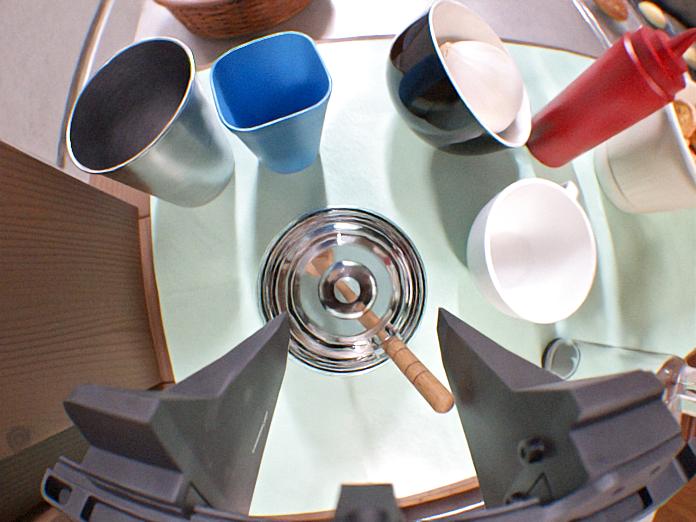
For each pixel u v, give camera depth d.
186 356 0.238
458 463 0.243
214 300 0.242
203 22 0.297
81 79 0.376
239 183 0.251
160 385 0.236
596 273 0.264
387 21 0.361
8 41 0.159
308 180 0.255
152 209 0.245
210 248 0.245
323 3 0.359
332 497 0.235
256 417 0.091
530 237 0.248
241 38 0.348
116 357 0.180
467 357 0.094
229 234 0.247
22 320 0.100
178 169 0.168
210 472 0.063
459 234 0.258
